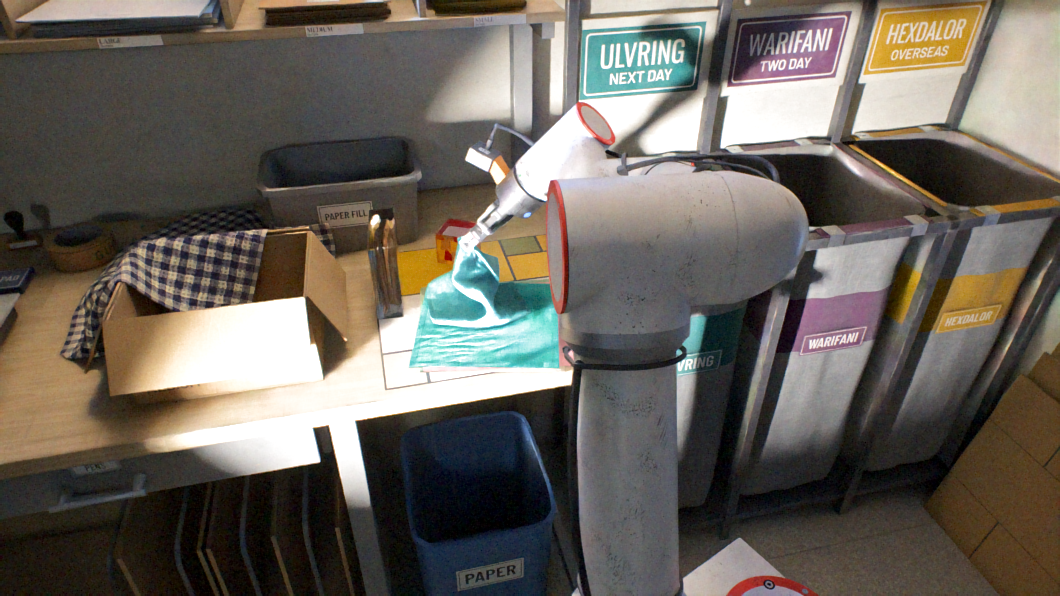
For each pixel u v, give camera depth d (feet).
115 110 4.551
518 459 5.687
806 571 5.979
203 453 3.457
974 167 5.841
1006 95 5.681
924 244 5.172
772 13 5.128
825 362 5.399
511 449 5.680
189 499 5.071
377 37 4.672
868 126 5.987
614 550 2.045
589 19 4.843
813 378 5.449
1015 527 5.695
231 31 3.618
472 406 6.708
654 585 2.061
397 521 6.400
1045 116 5.387
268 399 3.424
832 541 6.220
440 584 4.782
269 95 4.716
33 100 4.413
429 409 6.602
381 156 4.856
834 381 5.562
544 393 6.835
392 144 4.826
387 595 4.475
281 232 3.771
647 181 1.924
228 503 4.691
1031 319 5.527
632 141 5.540
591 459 2.040
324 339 3.807
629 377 1.941
